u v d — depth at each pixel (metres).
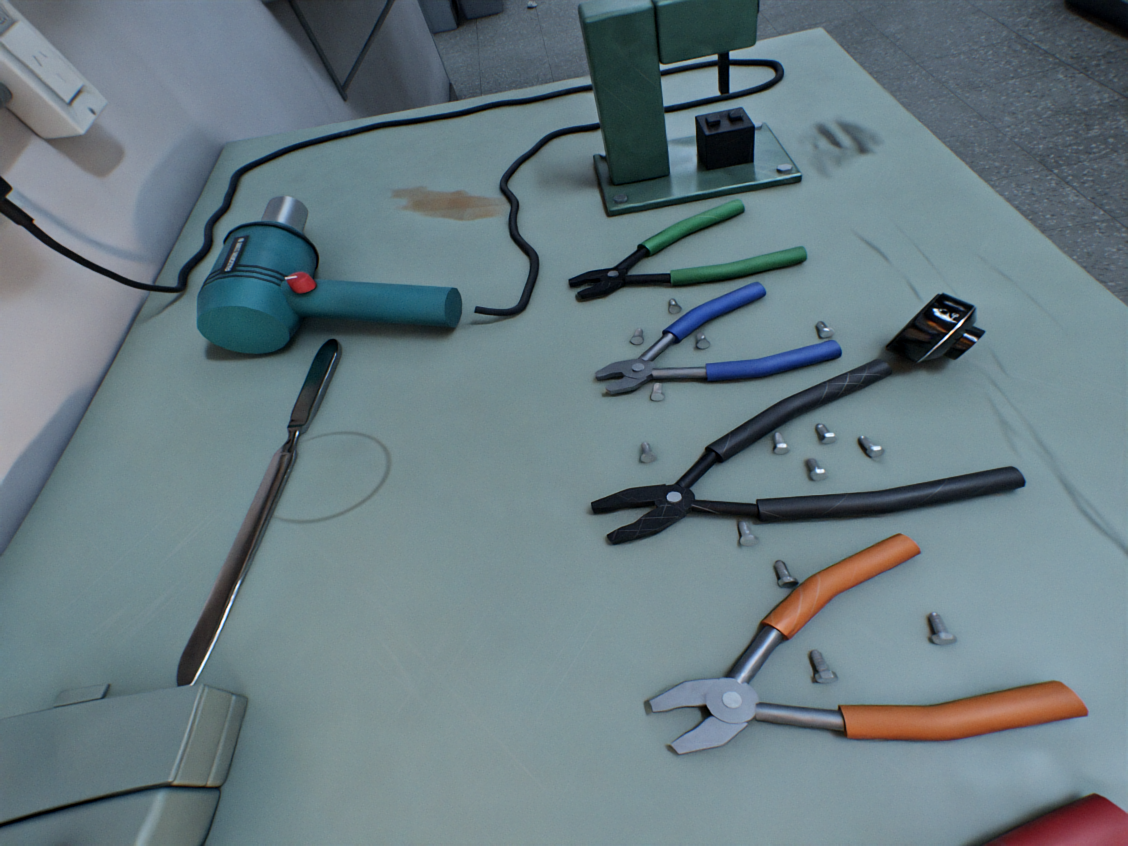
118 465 0.491
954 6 2.732
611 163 0.607
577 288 0.549
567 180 0.669
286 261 0.552
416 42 2.372
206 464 0.477
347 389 0.508
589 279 0.539
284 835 0.309
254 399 0.517
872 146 0.618
